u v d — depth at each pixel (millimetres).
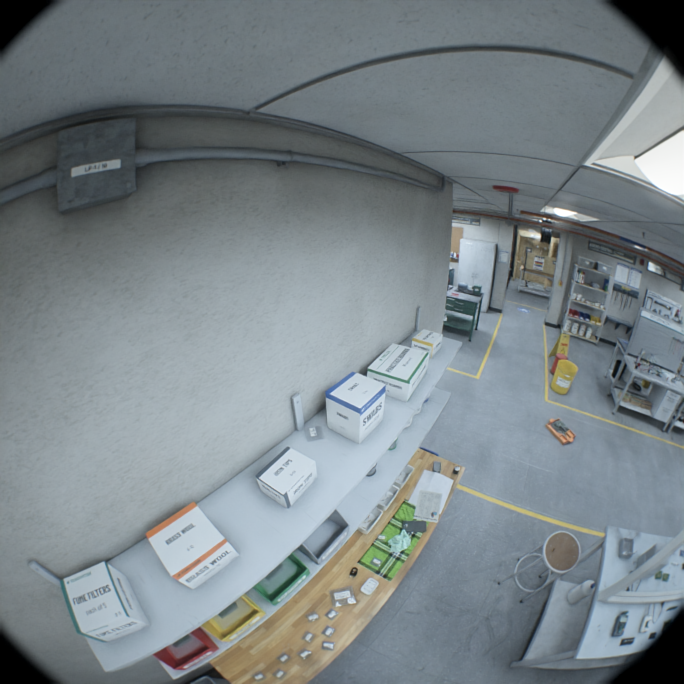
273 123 452
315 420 853
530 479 2213
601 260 4188
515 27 80
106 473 367
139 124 266
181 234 406
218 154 372
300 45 179
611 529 790
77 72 80
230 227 479
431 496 1437
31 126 107
